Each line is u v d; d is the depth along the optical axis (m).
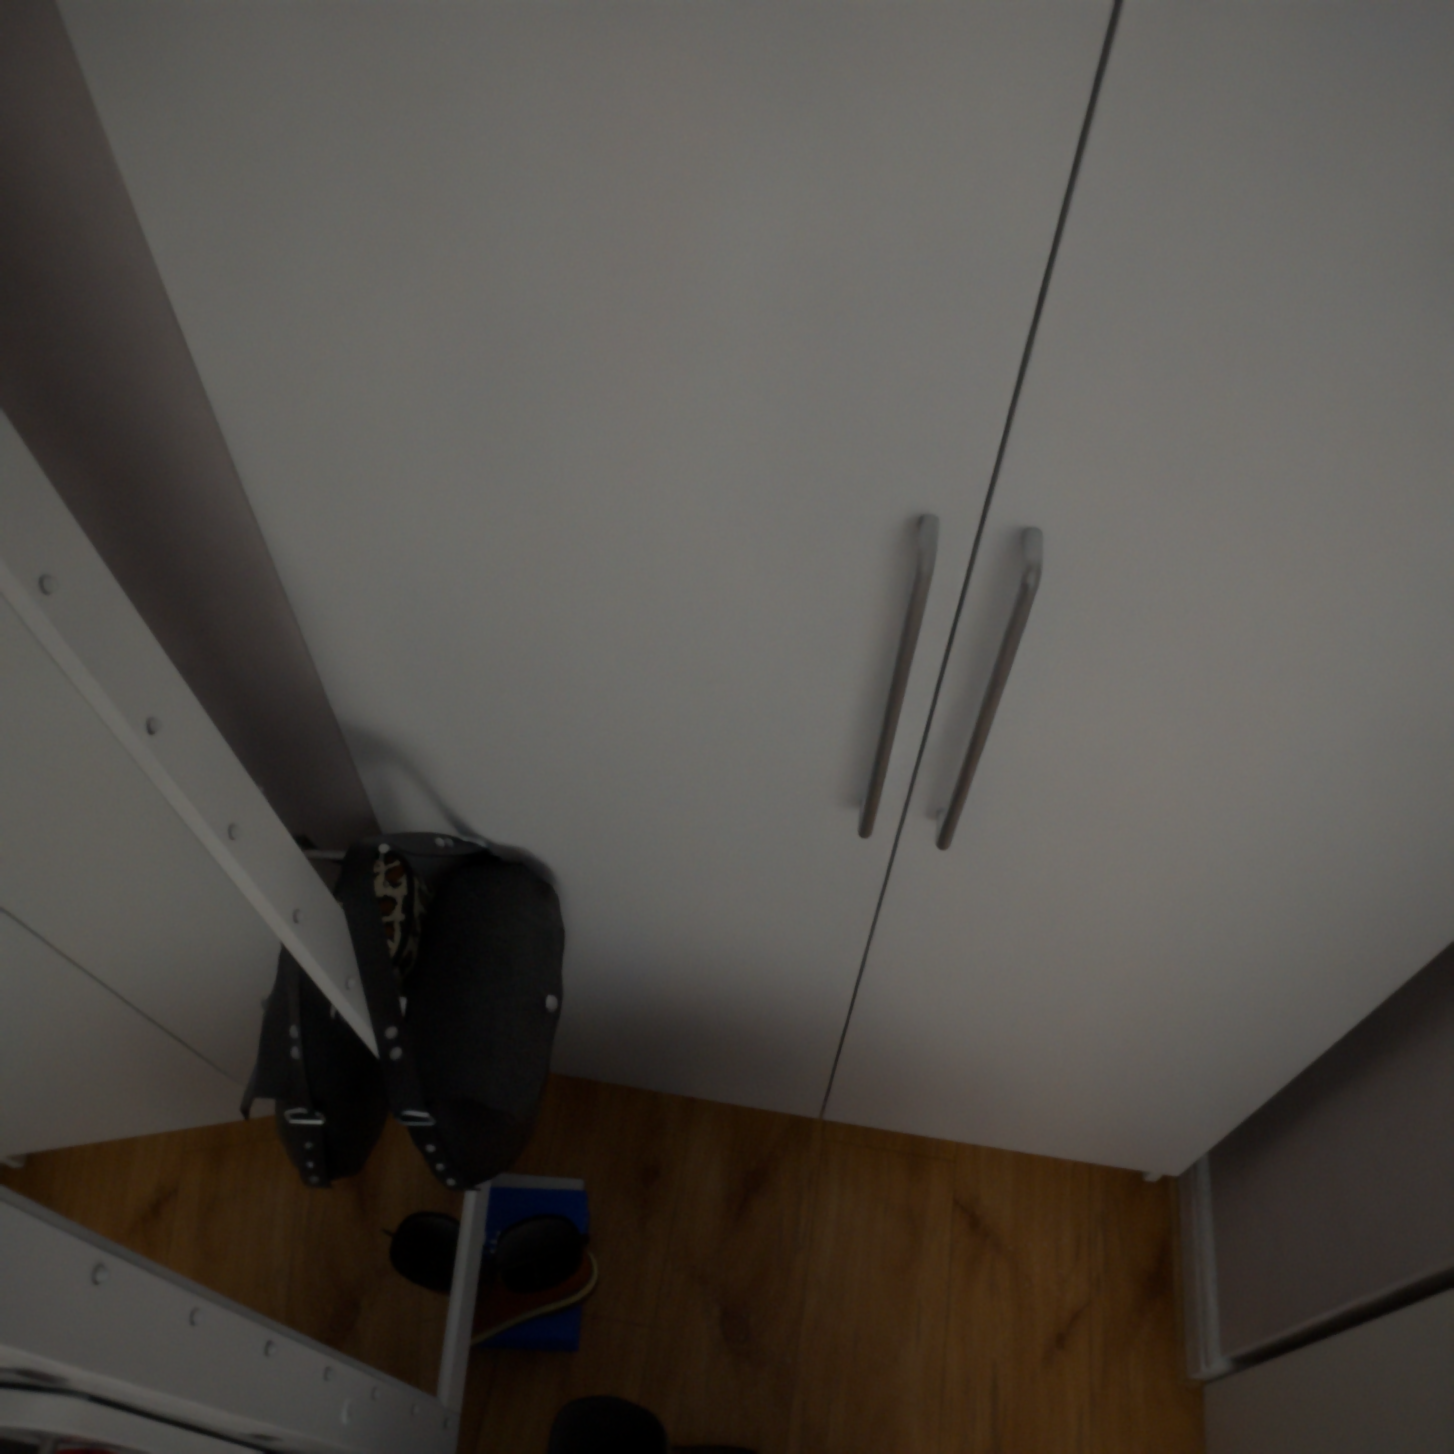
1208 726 0.831
